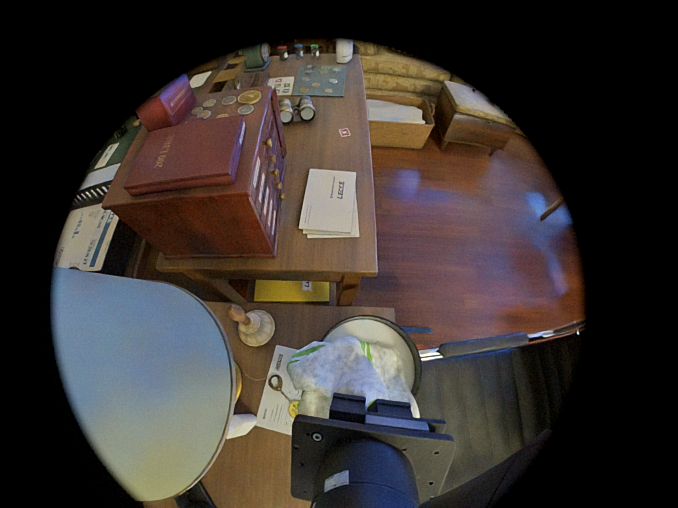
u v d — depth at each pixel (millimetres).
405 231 1351
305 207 521
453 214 1380
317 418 146
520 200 1410
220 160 302
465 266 1275
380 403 168
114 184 333
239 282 1290
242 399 472
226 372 241
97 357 126
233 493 418
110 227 507
